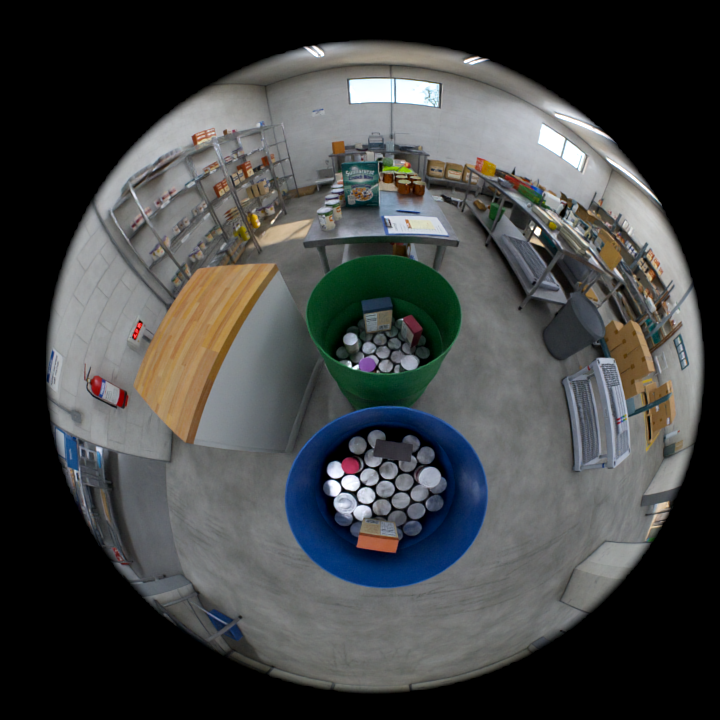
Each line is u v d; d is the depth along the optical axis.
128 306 0.747
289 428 1.206
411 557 0.493
